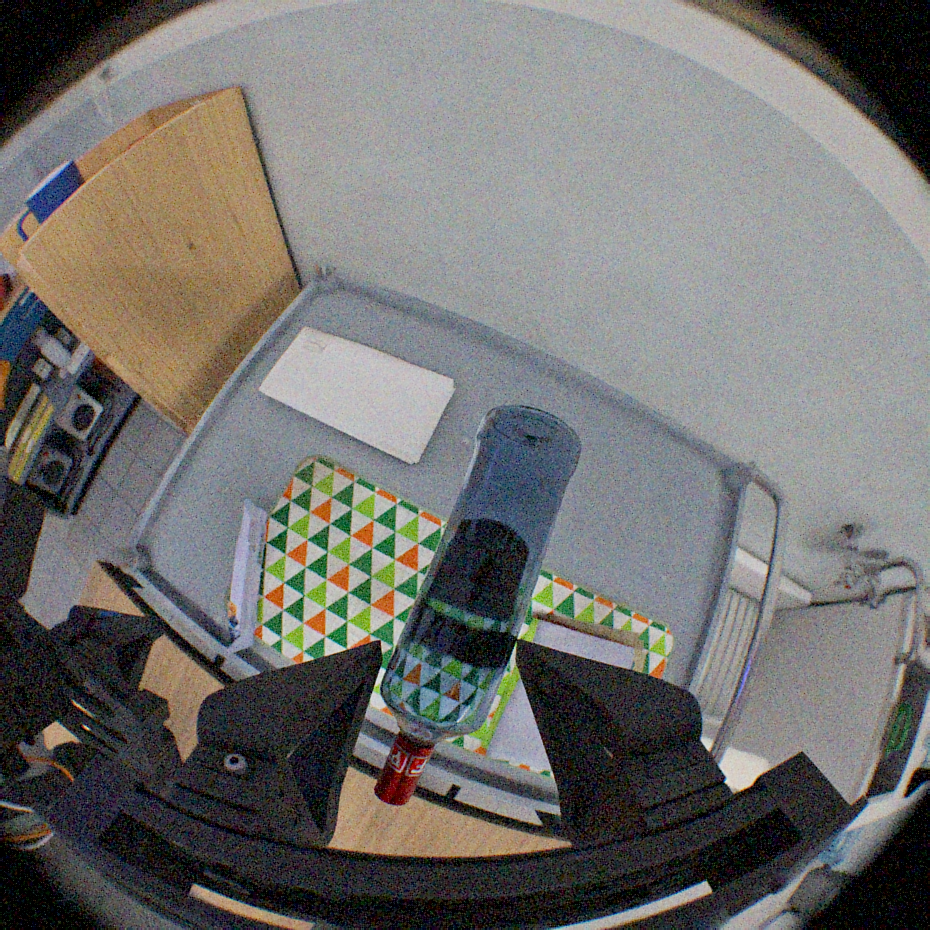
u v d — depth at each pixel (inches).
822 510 18.88
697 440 17.90
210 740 2.11
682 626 15.61
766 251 9.58
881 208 4.08
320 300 20.36
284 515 16.26
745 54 3.32
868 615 20.47
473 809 15.56
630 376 20.71
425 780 40.34
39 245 6.87
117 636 5.58
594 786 2.87
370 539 16.19
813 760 17.62
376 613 15.22
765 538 26.35
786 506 15.32
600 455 18.16
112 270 11.55
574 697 3.08
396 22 6.99
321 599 15.24
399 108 11.31
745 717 31.51
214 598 14.90
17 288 21.29
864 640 19.60
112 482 50.07
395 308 20.30
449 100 10.35
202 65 8.84
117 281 12.19
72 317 16.48
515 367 19.46
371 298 20.45
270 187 18.18
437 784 40.21
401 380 17.58
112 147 11.15
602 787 2.27
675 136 7.94
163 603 13.77
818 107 3.11
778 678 29.94
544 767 12.71
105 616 6.06
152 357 17.03
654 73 6.05
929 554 11.90
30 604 40.48
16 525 3.03
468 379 19.05
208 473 16.73
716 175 8.35
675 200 10.34
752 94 4.59
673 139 8.10
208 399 23.63
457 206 15.73
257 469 16.96
